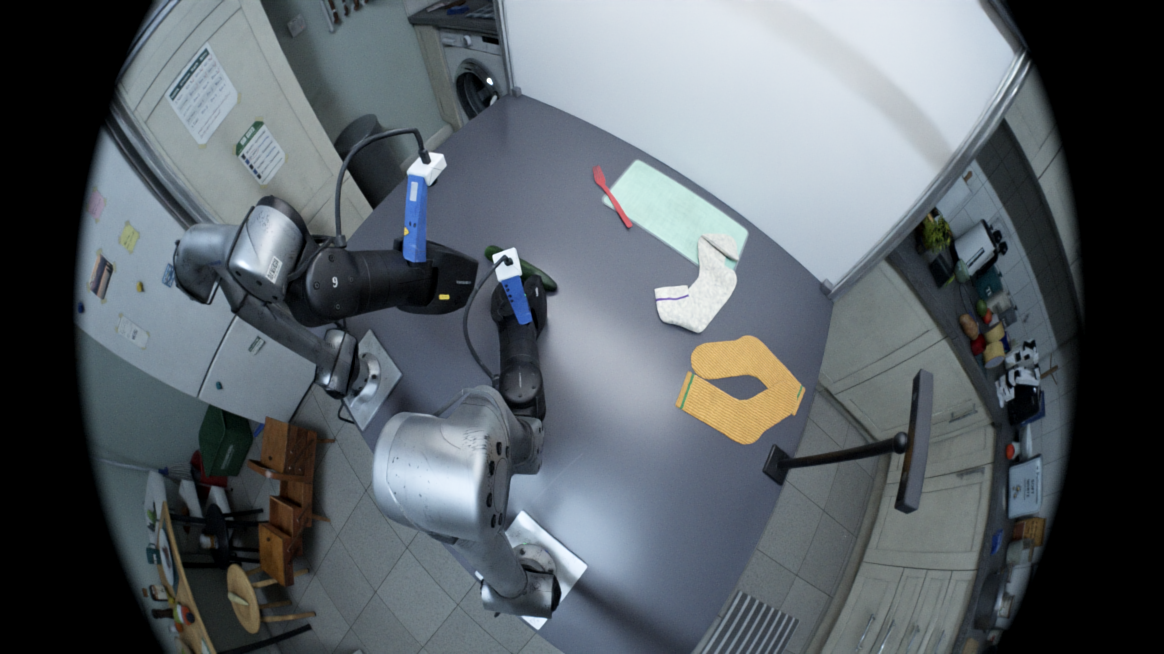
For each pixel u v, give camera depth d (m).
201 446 0.822
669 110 0.702
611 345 0.638
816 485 1.136
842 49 0.309
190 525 0.466
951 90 0.164
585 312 0.665
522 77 0.927
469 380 0.608
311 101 1.001
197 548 0.489
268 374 0.974
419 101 1.632
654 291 0.685
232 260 0.136
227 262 0.135
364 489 1.136
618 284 0.691
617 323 0.656
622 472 0.545
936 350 0.573
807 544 1.028
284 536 0.733
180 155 0.291
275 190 0.742
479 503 0.137
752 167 0.653
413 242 0.327
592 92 0.813
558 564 0.471
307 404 1.267
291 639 0.697
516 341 0.475
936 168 0.276
